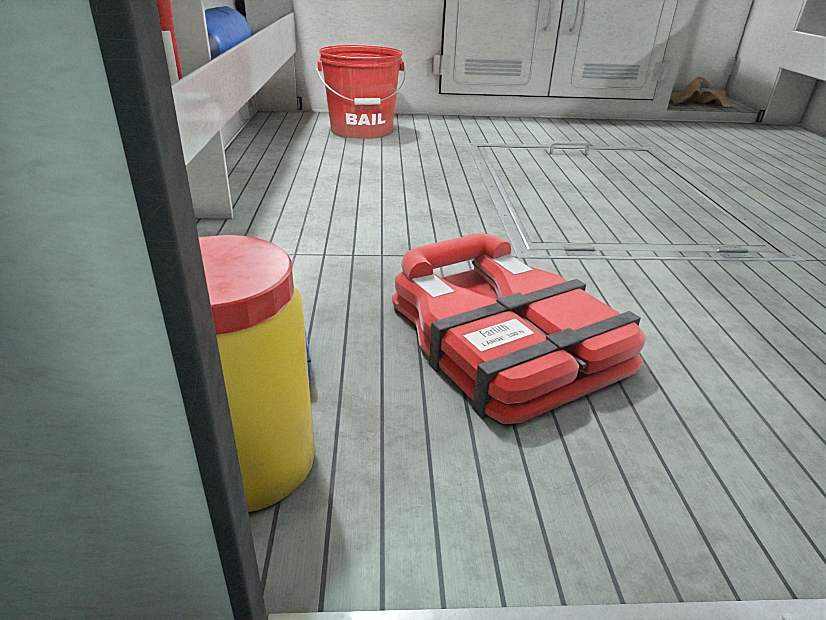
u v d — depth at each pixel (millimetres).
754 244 1360
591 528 667
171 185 284
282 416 618
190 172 1307
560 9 2134
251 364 558
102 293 308
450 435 786
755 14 2453
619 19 2162
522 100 2318
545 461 753
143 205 279
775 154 2021
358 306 1060
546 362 806
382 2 2106
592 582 609
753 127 2346
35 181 274
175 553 429
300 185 1583
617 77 2271
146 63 253
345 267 1187
